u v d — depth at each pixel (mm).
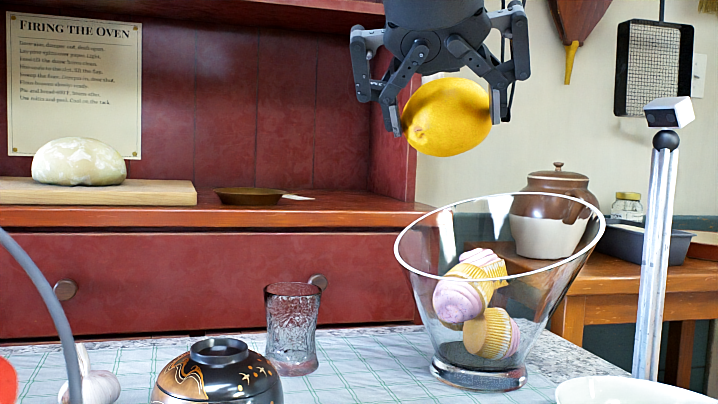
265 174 1316
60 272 870
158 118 1244
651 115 691
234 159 1294
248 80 1285
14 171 1181
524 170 1511
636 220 1498
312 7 1069
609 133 1567
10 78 1160
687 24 1499
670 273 1192
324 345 850
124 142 1228
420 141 536
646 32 1567
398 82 496
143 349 805
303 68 1314
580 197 1178
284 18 1177
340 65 1336
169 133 1253
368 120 1367
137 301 904
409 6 431
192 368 543
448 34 471
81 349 618
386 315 1017
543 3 1477
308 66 1317
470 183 1474
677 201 1650
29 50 1164
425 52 473
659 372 1693
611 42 1541
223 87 1273
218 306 938
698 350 1723
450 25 438
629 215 1496
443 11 429
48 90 1180
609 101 1557
